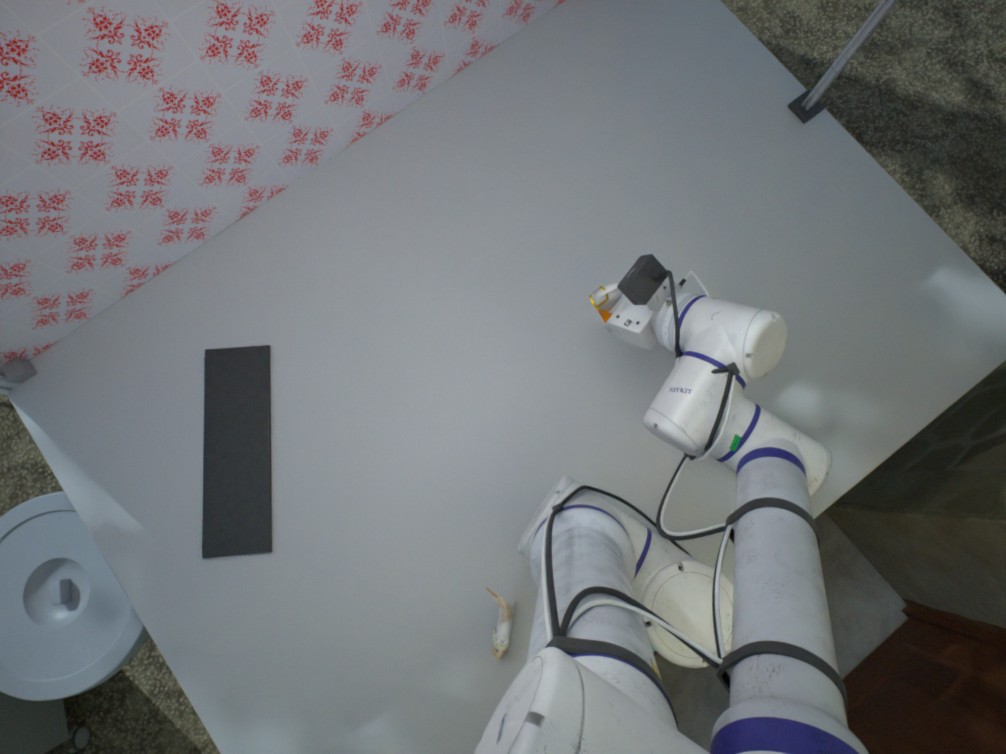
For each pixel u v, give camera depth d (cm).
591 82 132.5
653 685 39.6
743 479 70.8
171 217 114.5
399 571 113.4
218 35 89.5
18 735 166.1
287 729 108.5
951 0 236.5
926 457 179.7
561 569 62.5
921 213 125.5
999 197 220.4
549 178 128.3
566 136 130.1
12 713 166.4
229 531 113.7
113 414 120.0
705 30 134.6
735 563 59.5
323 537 114.8
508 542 114.1
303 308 123.6
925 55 232.0
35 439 119.3
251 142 111.6
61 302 114.6
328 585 113.1
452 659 110.3
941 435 185.6
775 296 122.6
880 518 170.4
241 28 91.0
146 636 147.3
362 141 130.6
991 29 233.7
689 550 113.4
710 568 85.7
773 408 118.2
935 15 235.3
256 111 106.2
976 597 155.0
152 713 191.4
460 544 114.2
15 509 150.6
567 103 131.6
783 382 119.2
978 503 138.0
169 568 114.2
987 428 168.7
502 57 134.1
